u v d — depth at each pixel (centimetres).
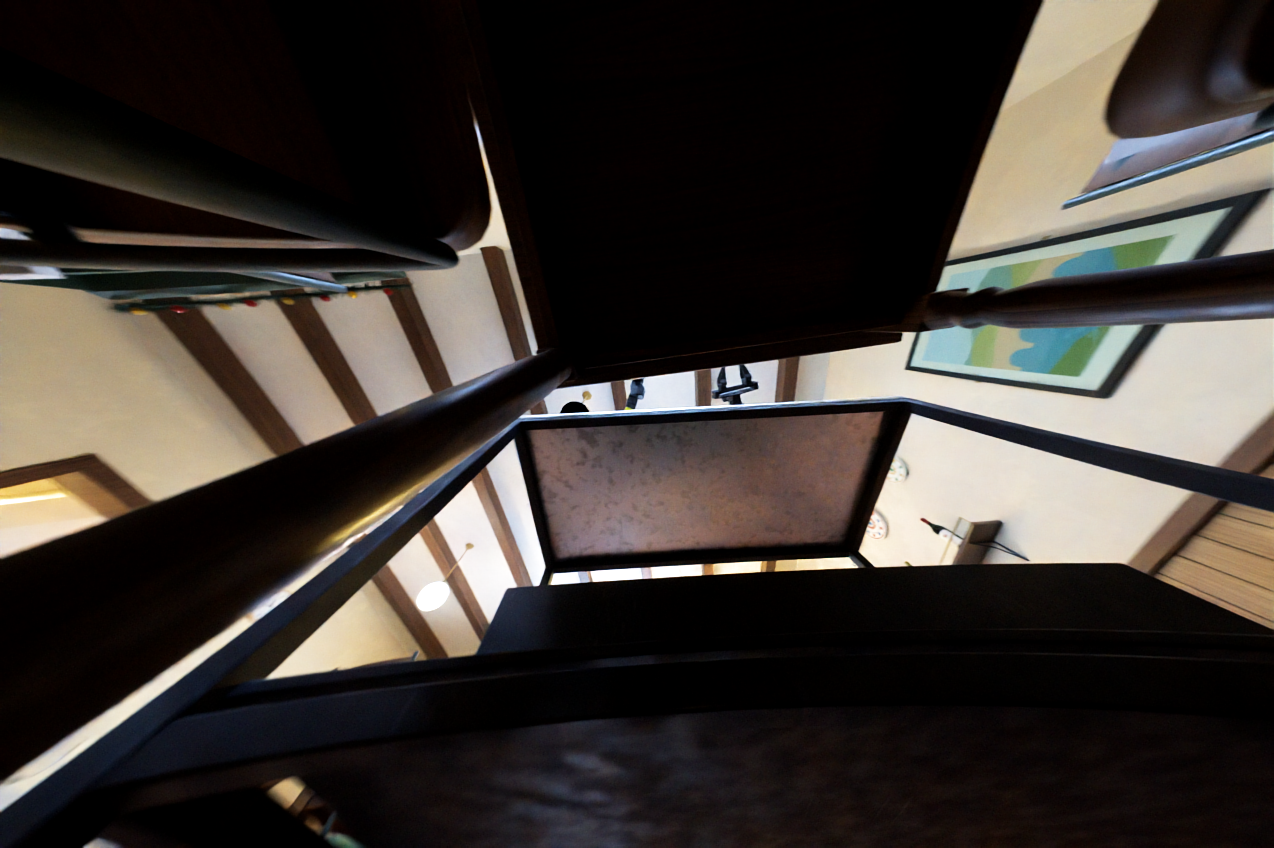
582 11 40.4
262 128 21.1
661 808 26.5
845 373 273.5
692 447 64.5
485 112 43.7
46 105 5.3
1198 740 22.0
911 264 50.0
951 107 43.3
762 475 68.4
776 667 15.5
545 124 44.4
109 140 5.8
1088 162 132.7
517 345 261.2
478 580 403.7
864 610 25.9
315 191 10.1
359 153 20.0
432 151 21.6
